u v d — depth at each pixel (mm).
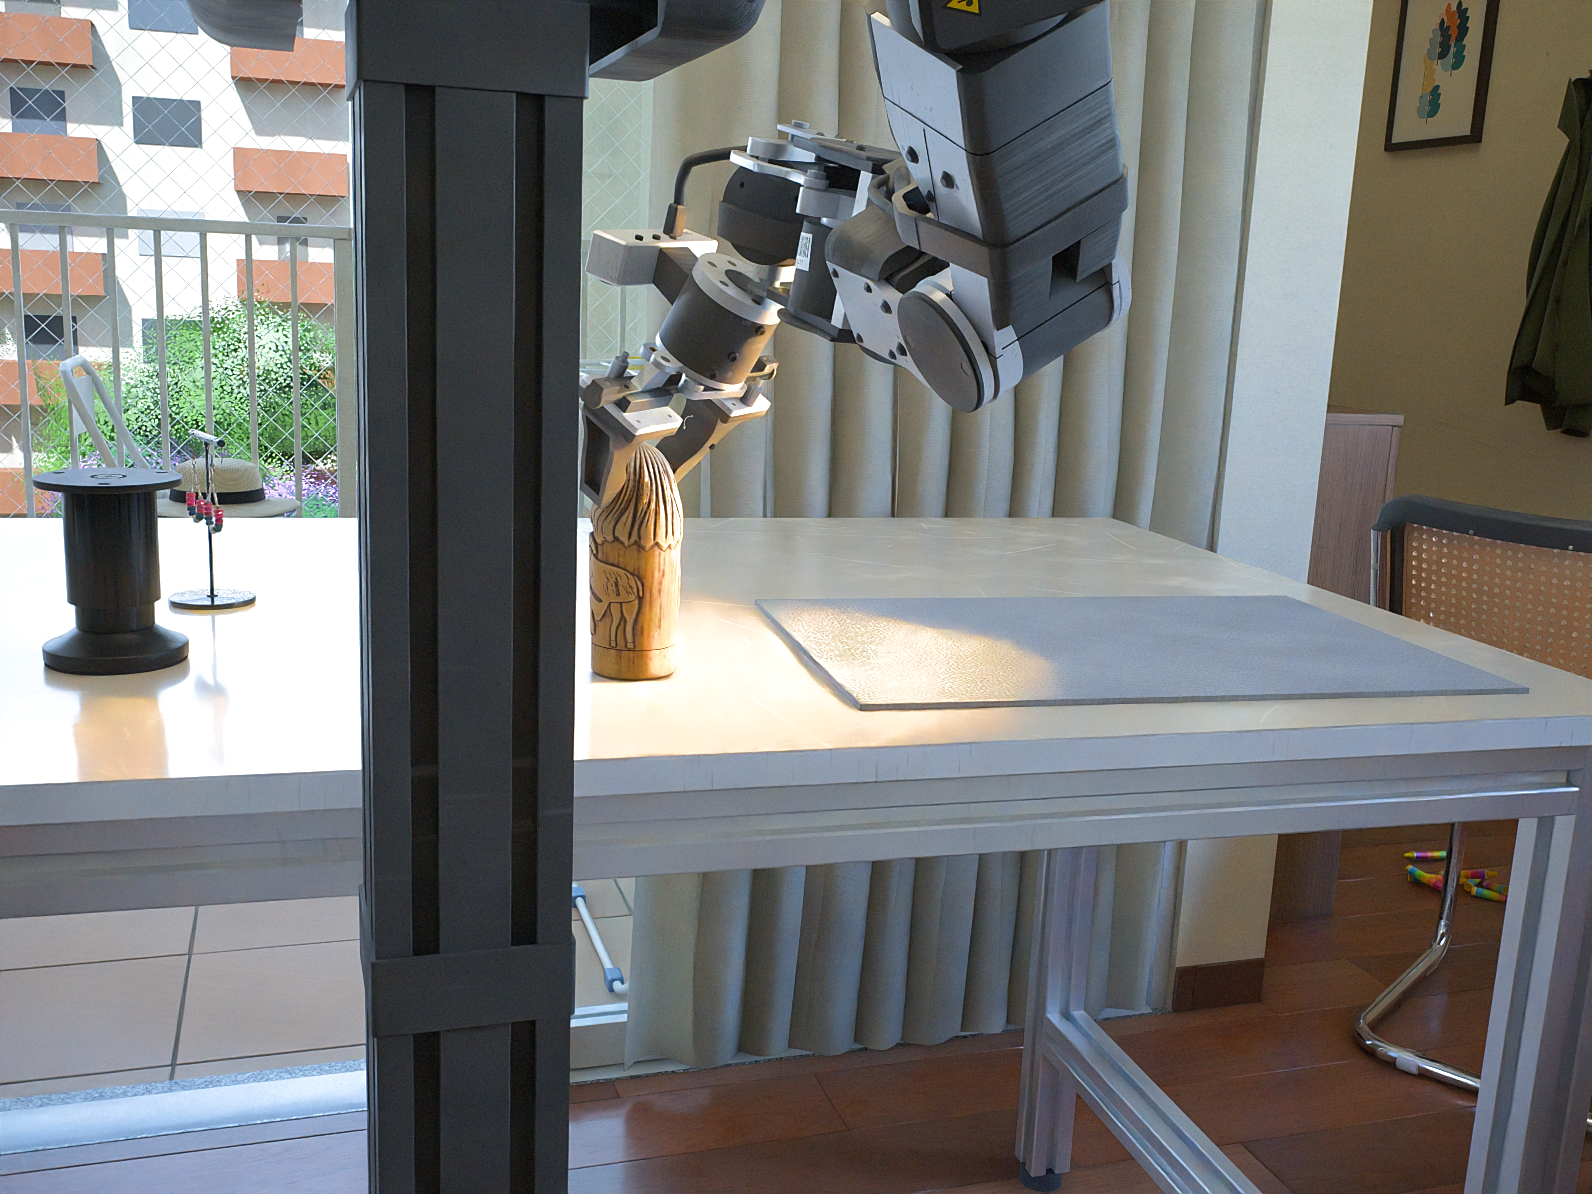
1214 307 1924
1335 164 2002
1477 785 938
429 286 434
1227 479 2051
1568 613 1812
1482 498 3825
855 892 1935
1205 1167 1432
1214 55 1859
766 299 837
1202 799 885
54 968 2192
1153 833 868
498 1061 480
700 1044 1923
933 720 851
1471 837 2994
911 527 1531
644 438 826
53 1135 1769
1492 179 3769
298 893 741
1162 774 862
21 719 781
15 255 3438
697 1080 1962
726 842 797
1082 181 562
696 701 868
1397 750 890
